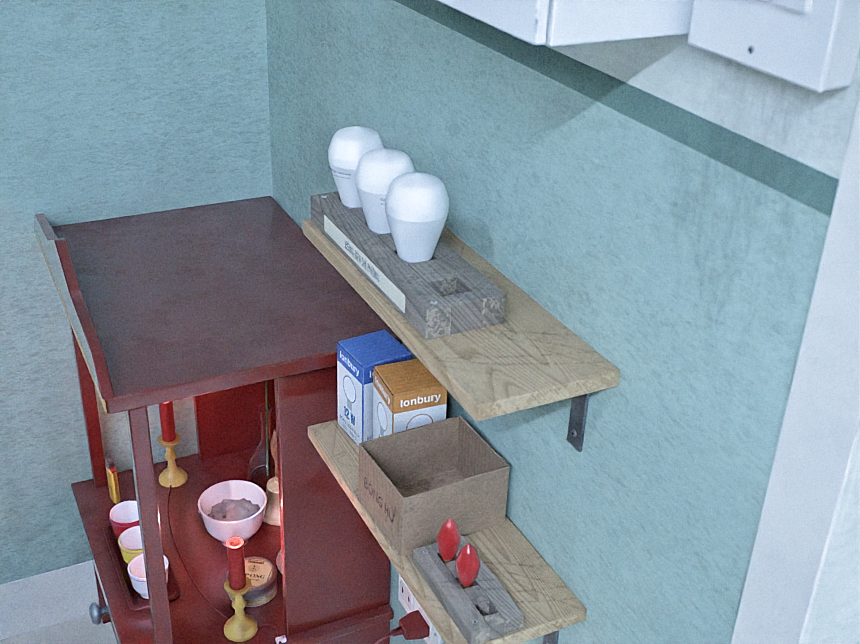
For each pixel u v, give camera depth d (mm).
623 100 821
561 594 1037
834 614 750
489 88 1007
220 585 1569
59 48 1462
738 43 661
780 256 699
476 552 1004
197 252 1503
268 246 1530
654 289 830
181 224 1588
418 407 1151
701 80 737
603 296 897
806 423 701
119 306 1354
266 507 1702
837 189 640
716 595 831
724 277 753
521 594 1035
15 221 1542
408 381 1155
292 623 1476
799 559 732
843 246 644
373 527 1121
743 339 747
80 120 1519
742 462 773
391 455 1149
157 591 1334
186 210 1635
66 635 1870
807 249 676
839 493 686
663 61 770
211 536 1665
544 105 925
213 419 1810
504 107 988
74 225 1570
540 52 915
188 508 1723
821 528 707
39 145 1509
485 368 887
